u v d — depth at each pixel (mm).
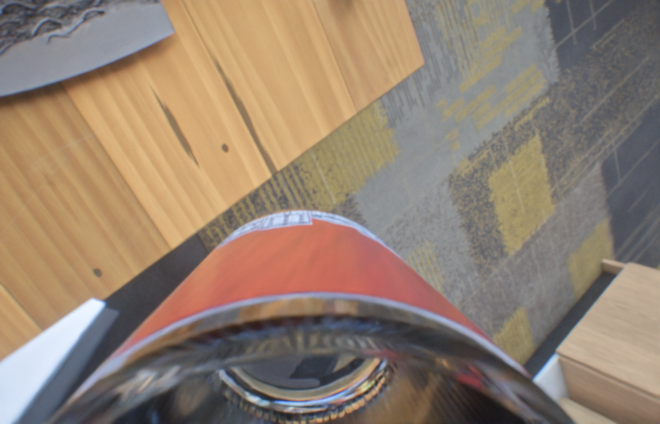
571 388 2080
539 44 1803
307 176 1376
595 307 2116
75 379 57
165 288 715
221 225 1265
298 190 1368
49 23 332
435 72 1559
